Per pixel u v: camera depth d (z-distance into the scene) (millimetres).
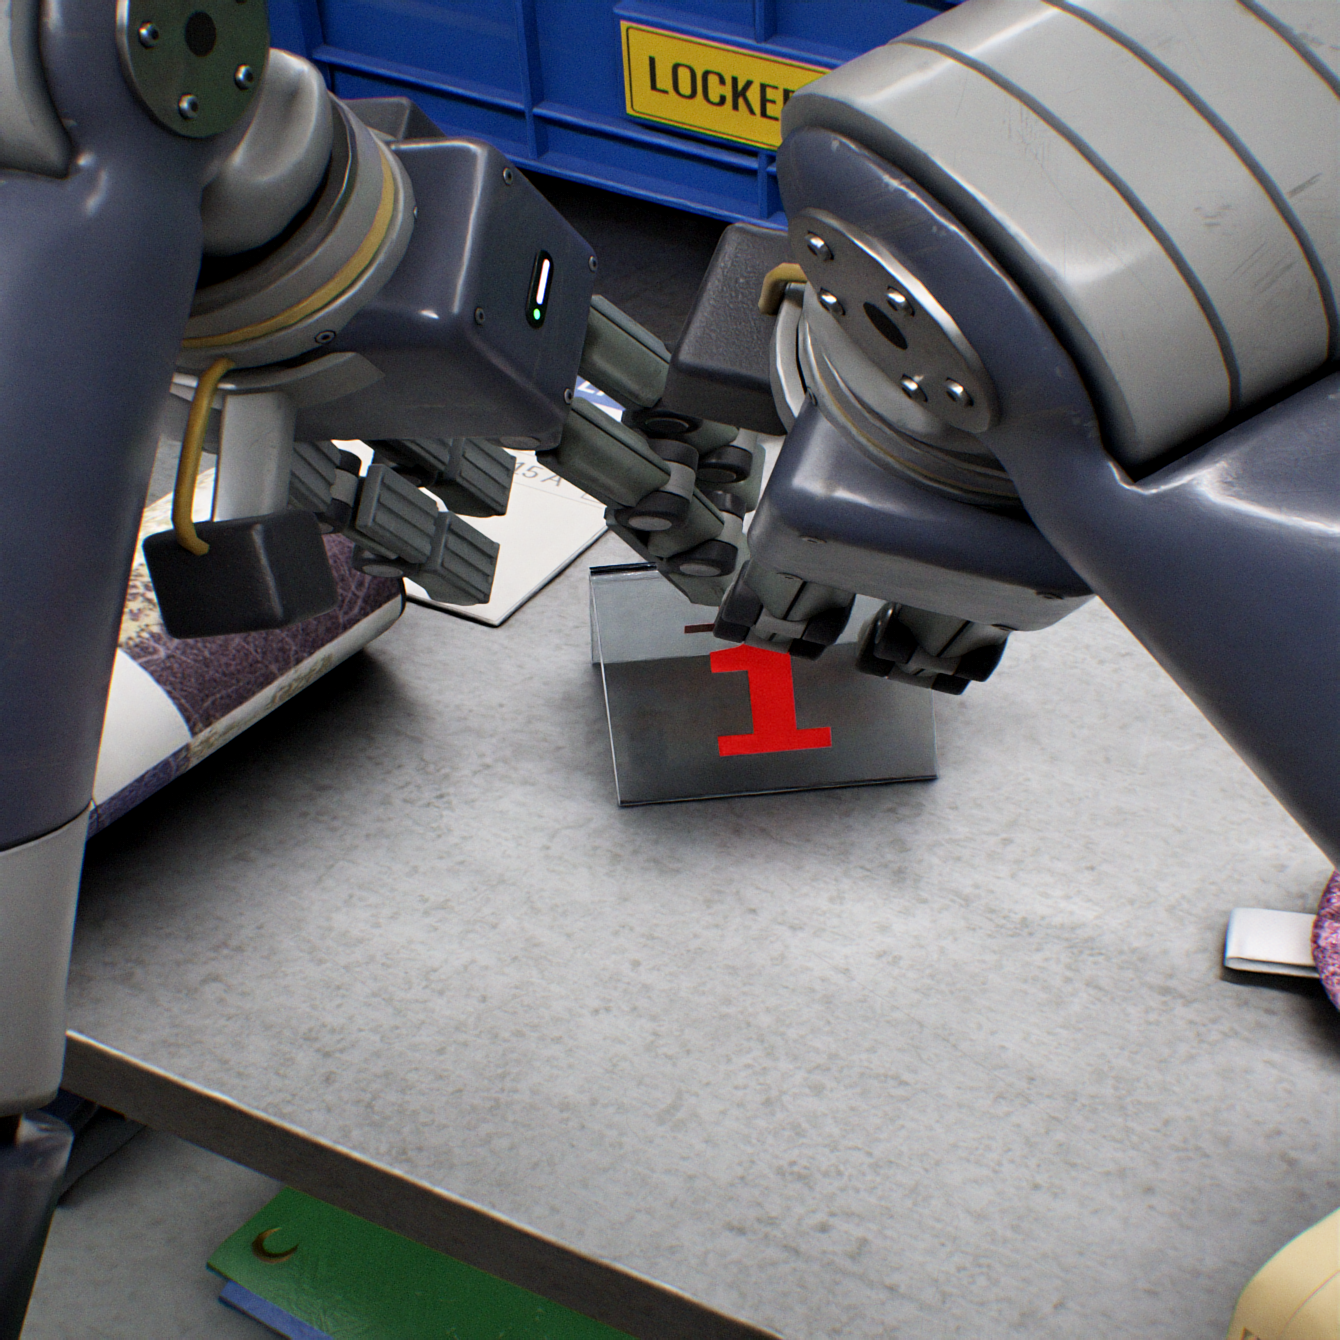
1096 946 753
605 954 756
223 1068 730
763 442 927
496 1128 712
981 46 321
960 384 334
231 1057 733
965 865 777
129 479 444
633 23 961
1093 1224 684
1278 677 339
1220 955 749
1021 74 315
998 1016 735
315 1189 736
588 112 1017
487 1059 730
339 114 504
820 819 793
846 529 424
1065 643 846
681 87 972
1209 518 330
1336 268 320
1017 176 310
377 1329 1295
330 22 1049
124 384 437
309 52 1056
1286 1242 678
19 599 428
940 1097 716
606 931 763
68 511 432
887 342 346
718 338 444
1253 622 335
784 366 432
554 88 1017
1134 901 765
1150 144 311
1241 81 312
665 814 796
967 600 453
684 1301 673
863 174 320
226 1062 732
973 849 782
